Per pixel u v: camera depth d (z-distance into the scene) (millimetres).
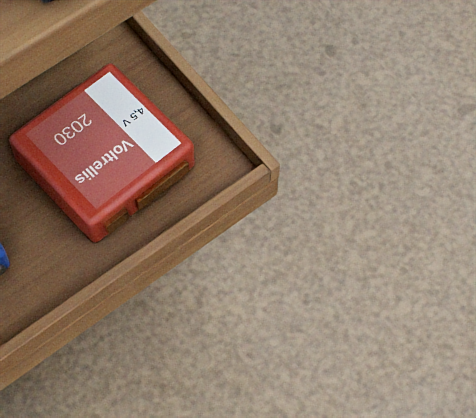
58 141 566
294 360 710
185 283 732
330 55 804
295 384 703
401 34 811
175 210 575
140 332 718
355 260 738
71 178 558
